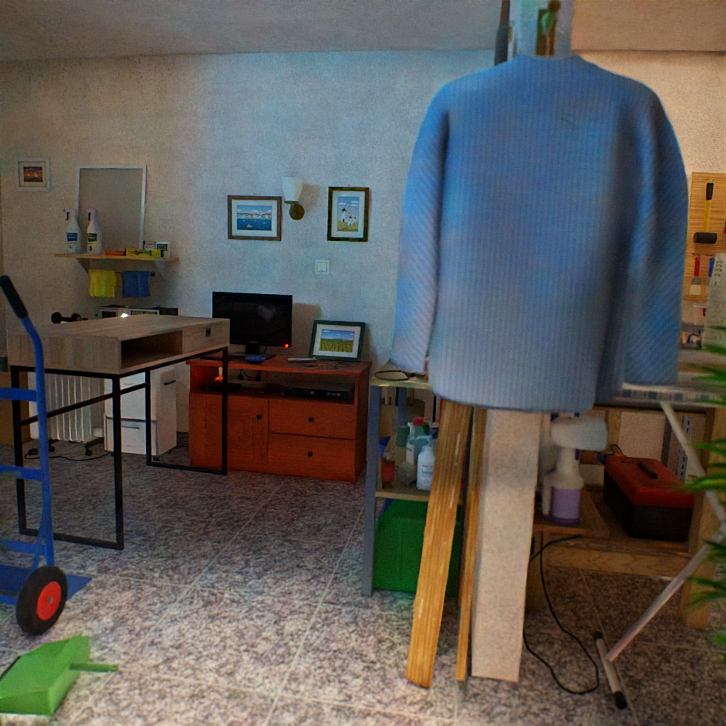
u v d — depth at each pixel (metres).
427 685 1.653
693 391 1.474
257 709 1.551
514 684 1.580
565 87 1.268
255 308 3.432
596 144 1.264
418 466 2.106
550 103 1.277
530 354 1.343
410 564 2.146
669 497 2.059
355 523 2.739
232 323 3.466
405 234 1.390
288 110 3.452
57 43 3.363
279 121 3.469
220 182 3.573
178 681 1.641
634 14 2.699
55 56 3.584
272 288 3.612
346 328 3.539
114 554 2.344
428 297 1.365
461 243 1.327
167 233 3.669
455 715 1.558
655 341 1.332
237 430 3.290
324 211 3.499
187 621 1.925
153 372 3.362
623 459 2.392
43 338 2.319
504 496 1.527
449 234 1.336
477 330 1.348
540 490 1.687
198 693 1.599
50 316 3.872
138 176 3.649
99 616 1.926
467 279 1.335
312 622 1.953
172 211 3.645
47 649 1.704
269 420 3.249
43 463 1.862
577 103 1.272
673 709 1.601
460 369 1.364
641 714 1.579
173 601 2.036
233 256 3.623
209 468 3.325
